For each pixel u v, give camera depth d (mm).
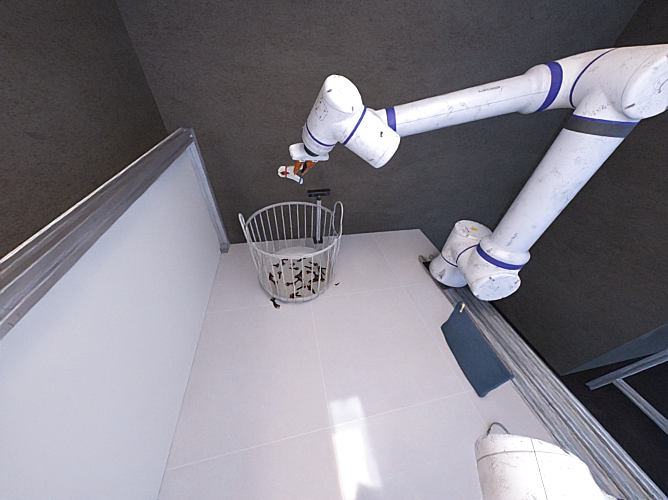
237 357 797
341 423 667
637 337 1240
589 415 698
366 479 580
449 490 574
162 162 642
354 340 873
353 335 889
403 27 1014
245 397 704
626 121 478
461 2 998
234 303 972
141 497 485
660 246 1137
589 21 1143
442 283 1091
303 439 634
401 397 730
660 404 1526
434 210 1784
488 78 1224
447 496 566
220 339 844
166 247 676
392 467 600
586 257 1422
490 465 230
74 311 375
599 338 1395
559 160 567
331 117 510
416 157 1449
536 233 677
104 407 415
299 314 948
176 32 888
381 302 1024
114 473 423
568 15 1109
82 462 365
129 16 840
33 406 306
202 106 1058
